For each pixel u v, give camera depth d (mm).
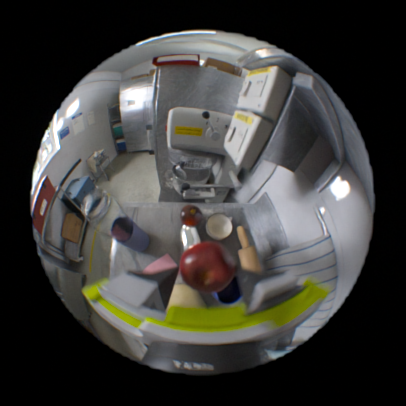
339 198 91
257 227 419
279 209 355
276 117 73
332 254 73
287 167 249
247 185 598
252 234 393
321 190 157
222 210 413
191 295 189
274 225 359
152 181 1646
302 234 228
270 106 62
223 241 333
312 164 182
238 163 140
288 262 221
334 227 103
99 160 1076
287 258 232
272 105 60
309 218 208
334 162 84
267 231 397
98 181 1379
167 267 245
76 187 600
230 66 228
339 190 90
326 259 86
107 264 707
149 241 282
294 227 270
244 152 123
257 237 387
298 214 257
